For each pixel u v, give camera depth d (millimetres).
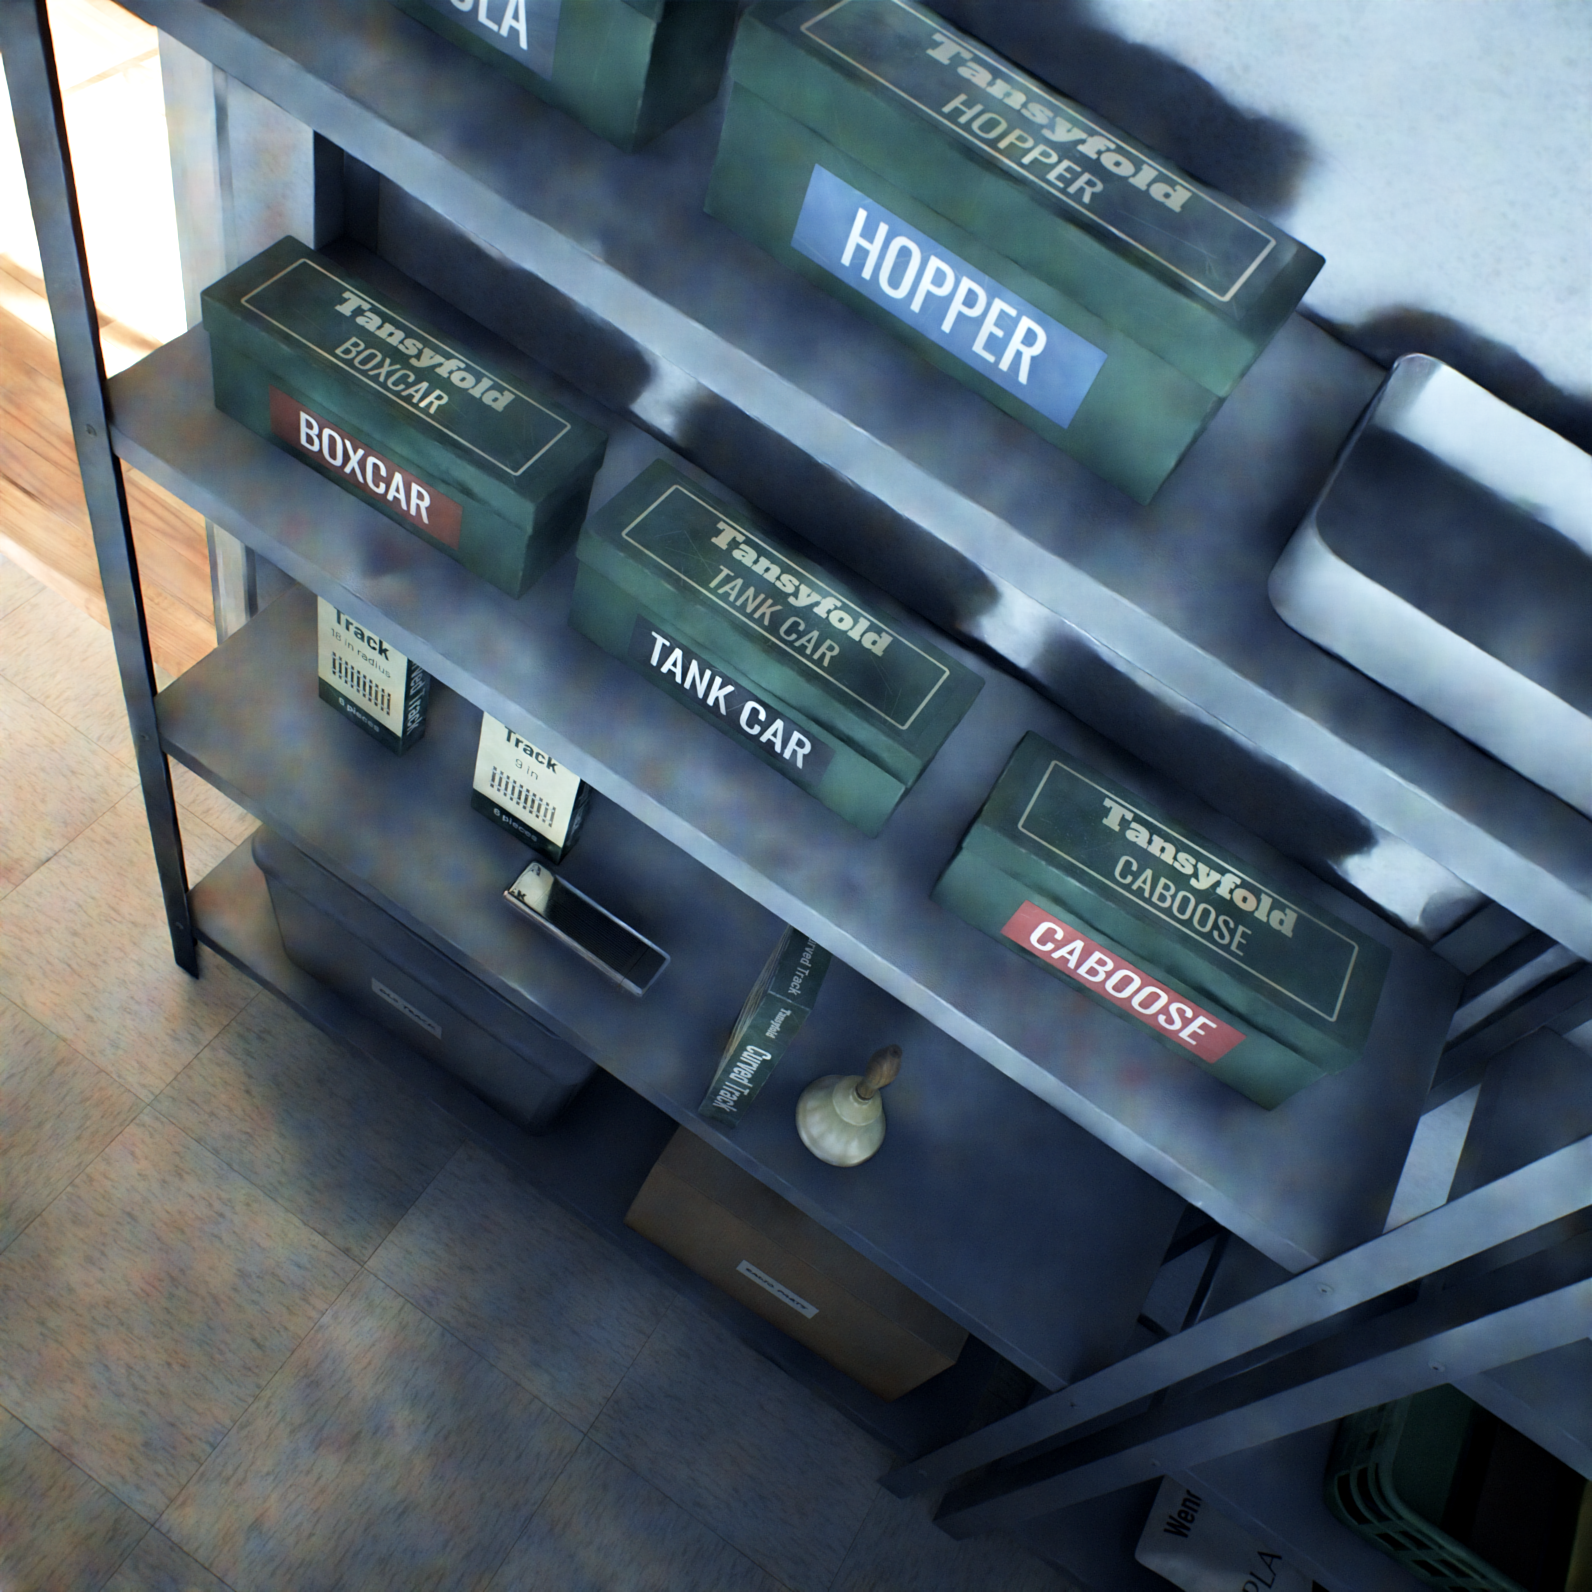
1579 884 625
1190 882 904
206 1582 1417
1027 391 678
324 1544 1459
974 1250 1250
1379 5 706
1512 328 770
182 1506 1445
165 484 1019
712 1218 1429
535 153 707
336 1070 1715
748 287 694
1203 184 655
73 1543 1407
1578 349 760
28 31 777
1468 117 717
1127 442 666
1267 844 1074
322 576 989
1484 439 735
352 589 984
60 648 1918
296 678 1379
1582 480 723
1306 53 736
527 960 1286
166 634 1965
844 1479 1619
